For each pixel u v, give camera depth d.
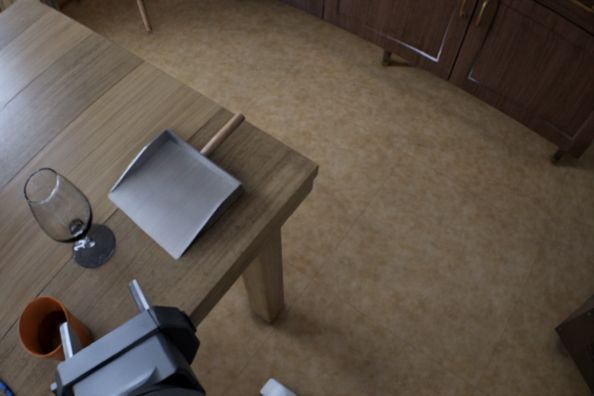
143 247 0.539
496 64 1.387
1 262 0.514
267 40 1.862
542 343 1.208
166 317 0.296
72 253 0.529
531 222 1.433
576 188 1.516
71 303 0.494
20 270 0.511
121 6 2.007
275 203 0.580
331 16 1.702
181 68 1.759
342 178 1.499
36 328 0.428
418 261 1.348
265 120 1.621
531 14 1.162
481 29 1.324
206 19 1.938
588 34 1.072
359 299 1.280
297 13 1.974
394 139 1.596
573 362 1.171
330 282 1.305
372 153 1.558
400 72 1.785
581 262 1.354
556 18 1.113
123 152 0.615
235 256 0.539
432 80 1.770
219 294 0.560
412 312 1.262
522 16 1.196
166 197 0.575
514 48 1.294
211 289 0.516
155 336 0.282
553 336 1.219
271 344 1.202
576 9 1.043
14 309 0.482
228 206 0.570
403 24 1.516
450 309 1.268
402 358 1.190
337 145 1.571
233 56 1.802
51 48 0.743
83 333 0.446
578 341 1.036
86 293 0.503
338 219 1.417
